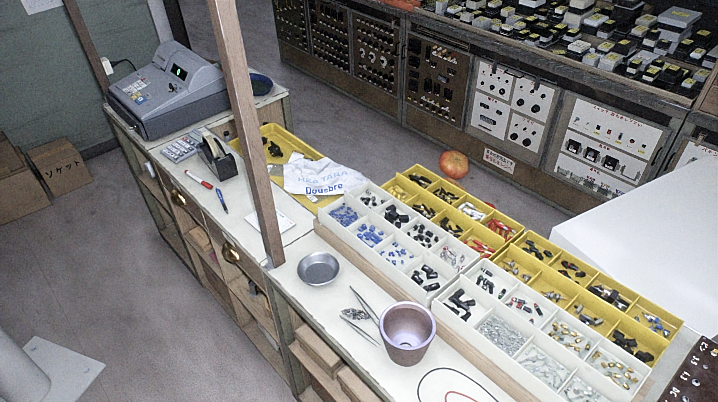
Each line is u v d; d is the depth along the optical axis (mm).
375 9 2820
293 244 1310
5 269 2311
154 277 2246
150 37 2867
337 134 3106
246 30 4456
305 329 1442
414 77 2791
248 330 1932
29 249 2408
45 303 2151
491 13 2460
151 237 2446
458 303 1047
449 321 1028
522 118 2375
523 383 927
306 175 1663
